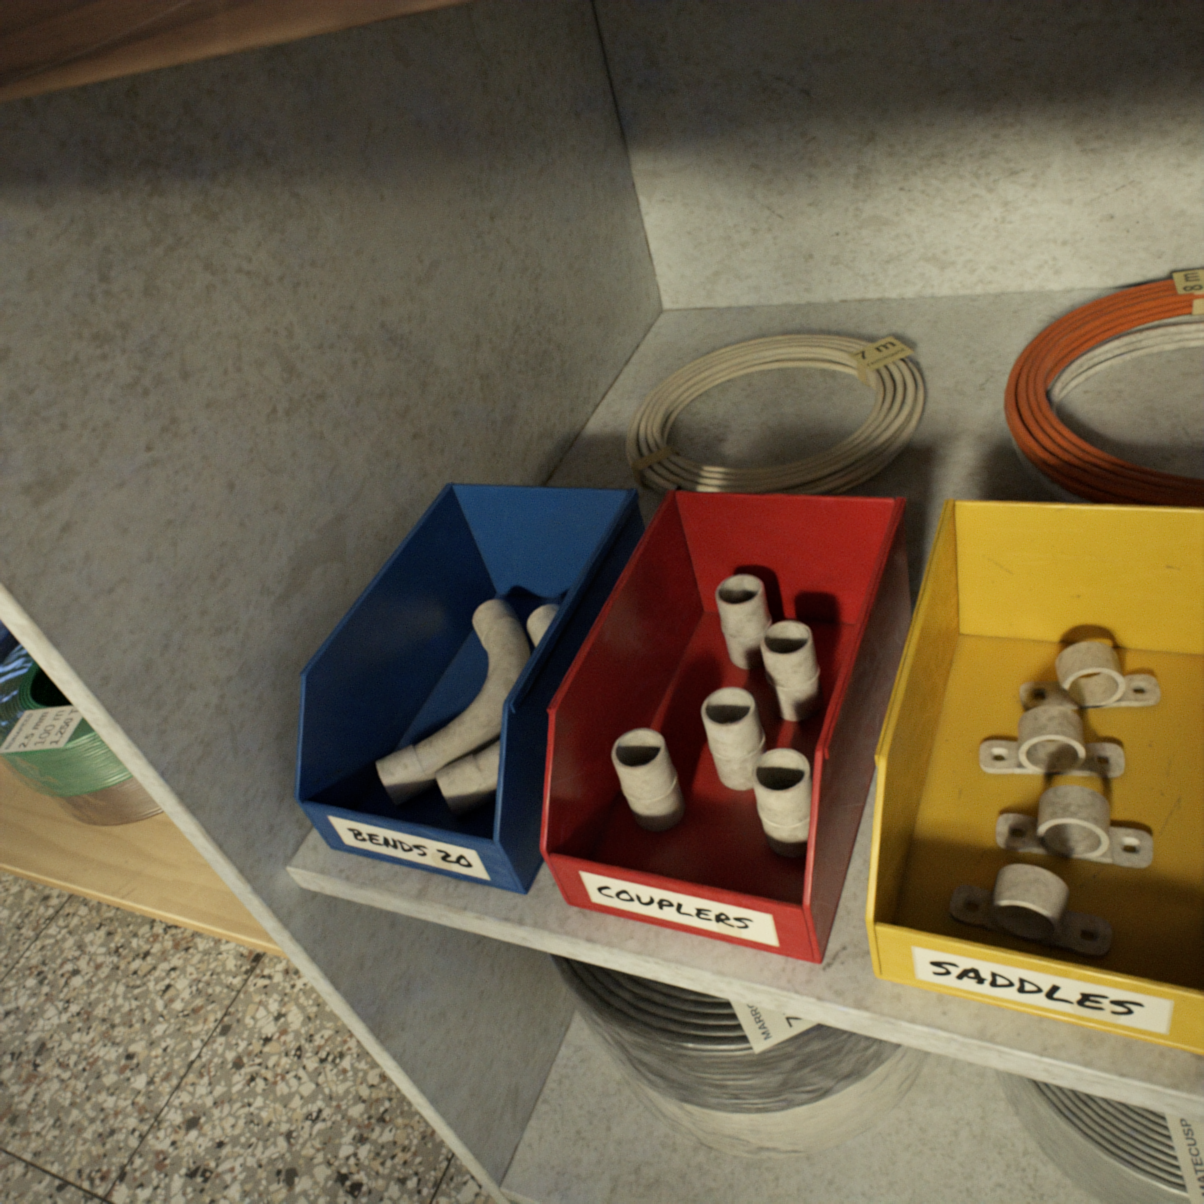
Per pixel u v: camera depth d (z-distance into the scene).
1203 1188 0.575
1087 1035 0.363
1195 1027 0.339
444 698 0.573
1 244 0.363
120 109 0.400
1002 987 0.366
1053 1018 0.368
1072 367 0.630
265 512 0.485
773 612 0.550
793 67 0.697
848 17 0.664
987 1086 0.709
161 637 0.438
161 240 0.422
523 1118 0.767
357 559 0.547
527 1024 0.760
